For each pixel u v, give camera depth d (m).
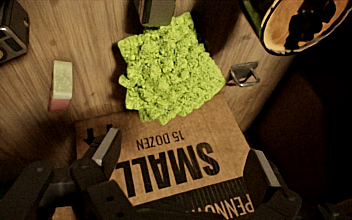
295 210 0.109
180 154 0.456
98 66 0.392
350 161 0.518
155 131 0.481
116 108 0.493
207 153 0.461
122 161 0.443
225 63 0.473
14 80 0.369
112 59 0.388
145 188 0.418
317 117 0.505
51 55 0.352
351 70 0.553
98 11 0.318
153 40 0.324
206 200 0.412
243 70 0.502
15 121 0.443
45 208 0.116
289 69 0.559
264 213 0.098
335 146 0.505
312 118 0.518
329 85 0.521
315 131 0.517
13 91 0.386
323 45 0.534
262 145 0.725
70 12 0.309
